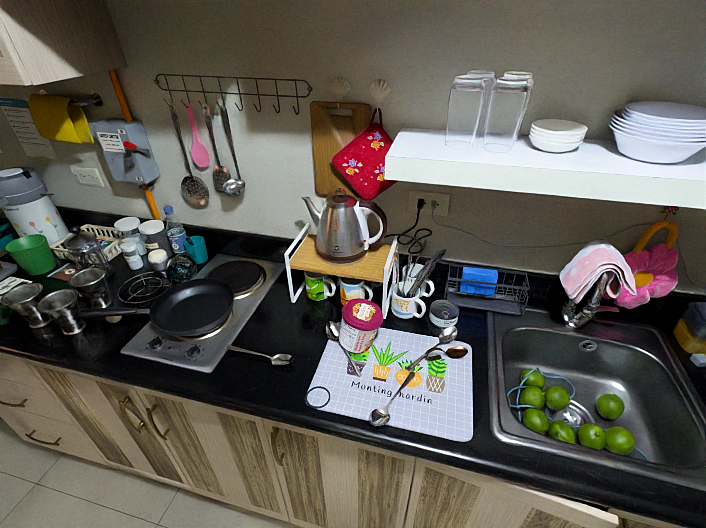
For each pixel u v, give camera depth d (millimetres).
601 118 879
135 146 1170
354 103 990
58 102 1160
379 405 894
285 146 1131
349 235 1066
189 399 948
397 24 877
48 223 1418
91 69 1008
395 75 940
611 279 896
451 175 816
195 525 1446
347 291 1139
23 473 1614
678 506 718
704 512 710
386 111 996
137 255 1372
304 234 1304
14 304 1041
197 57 1046
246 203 1293
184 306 1159
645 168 752
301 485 1139
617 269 864
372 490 1033
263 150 1158
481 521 927
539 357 1143
